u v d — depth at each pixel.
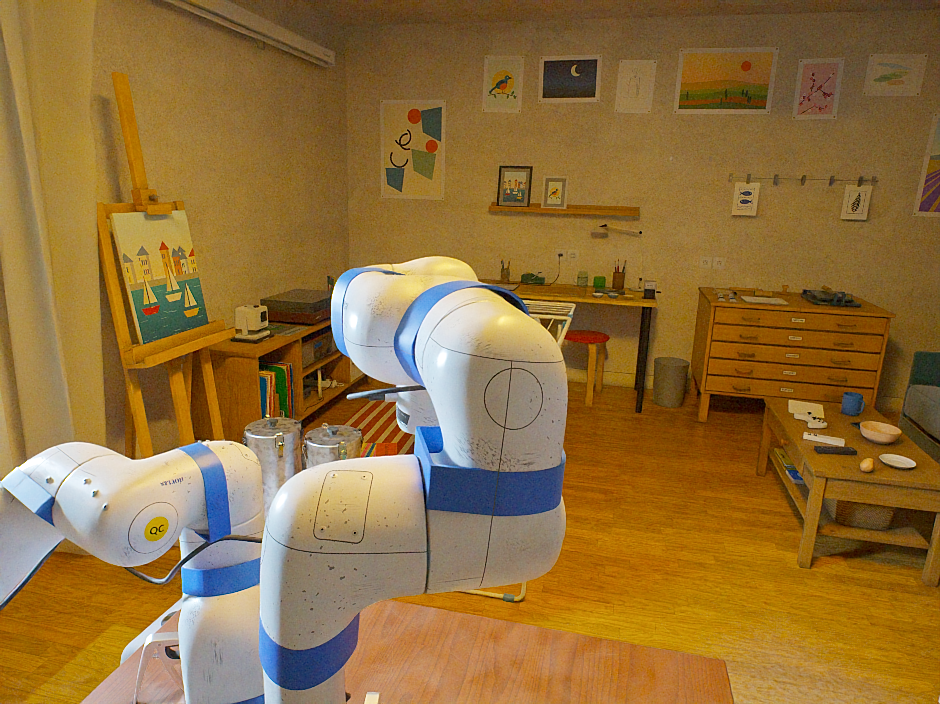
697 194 4.276
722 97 4.102
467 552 0.339
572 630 2.085
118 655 1.918
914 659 2.000
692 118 4.173
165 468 0.541
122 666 0.894
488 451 0.331
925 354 3.445
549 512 0.350
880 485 2.336
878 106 3.919
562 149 4.407
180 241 2.626
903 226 4.041
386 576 0.333
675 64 4.121
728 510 2.906
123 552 0.502
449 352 0.340
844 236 4.132
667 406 4.264
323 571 0.325
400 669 0.903
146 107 2.758
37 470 0.552
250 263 3.640
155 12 2.763
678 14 4.004
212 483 0.561
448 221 4.714
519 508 0.339
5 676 1.825
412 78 4.528
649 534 2.683
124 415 2.785
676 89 4.153
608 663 0.927
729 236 4.293
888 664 1.975
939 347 4.159
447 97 4.503
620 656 0.941
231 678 0.572
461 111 4.504
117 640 1.979
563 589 2.297
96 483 0.516
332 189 4.582
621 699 0.862
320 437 1.760
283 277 4.013
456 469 0.333
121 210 2.383
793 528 2.766
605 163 4.364
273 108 3.737
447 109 4.523
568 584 2.327
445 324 0.369
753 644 2.045
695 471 3.303
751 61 4.017
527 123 4.420
